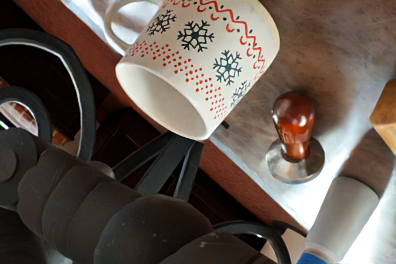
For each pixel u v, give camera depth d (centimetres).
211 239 5.6
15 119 284.8
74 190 6.3
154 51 30.1
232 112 50.5
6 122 290.7
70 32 233.4
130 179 264.3
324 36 31.2
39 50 251.0
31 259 6.9
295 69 36.7
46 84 252.7
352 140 40.1
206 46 30.3
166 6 32.7
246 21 31.4
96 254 5.9
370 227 53.4
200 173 293.0
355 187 45.2
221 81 30.9
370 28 27.6
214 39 30.5
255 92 43.8
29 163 6.8
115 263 5.6
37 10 235.7
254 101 45.4
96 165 11.6
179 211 6.0
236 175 262.8
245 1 31.6
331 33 30.4
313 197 56.5
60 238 6.2
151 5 41.7
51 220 6.3
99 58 239.5
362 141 39.2
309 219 64.1
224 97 31.5
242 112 49.0
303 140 39.0
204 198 286.1
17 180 6.8
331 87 35.7
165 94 38.0
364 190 44.9
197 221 6.0
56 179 6.5
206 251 5.3
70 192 6.3
